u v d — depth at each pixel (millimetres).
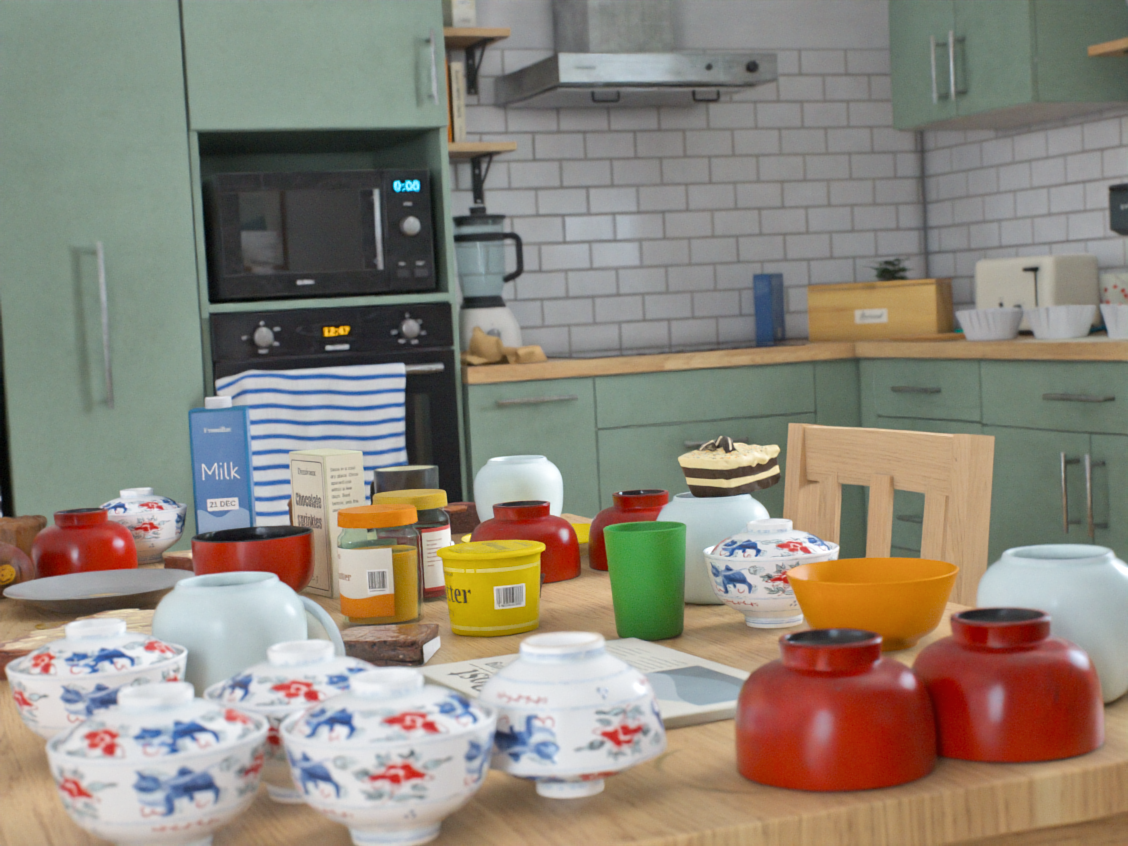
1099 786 1097
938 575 1530
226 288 4097
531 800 1085
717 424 4547
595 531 2010
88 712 1203
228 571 1781
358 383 4139
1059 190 4830
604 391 4433
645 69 4568
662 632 1571
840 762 1064
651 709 1080
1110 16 4431
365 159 4798
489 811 1066
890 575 1564
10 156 3915
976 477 2151
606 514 2011
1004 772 1092
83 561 2112
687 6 5130
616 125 5061
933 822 1056
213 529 2274
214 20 4059
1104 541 3811
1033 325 4111
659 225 5120
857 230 5352
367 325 4207
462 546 1683
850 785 1065
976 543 2155
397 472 2291
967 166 5211
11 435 3939
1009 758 1110
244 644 1307
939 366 4336
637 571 1563
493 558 1619
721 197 5186
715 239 5185
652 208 5111
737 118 5194
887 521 2314
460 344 4561
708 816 1032
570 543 1955
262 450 4053
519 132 4962
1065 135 4790
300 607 1353
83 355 3986
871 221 5365
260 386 4059
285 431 4086
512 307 4973
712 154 5171
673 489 4511
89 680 1198
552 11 4986
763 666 1128
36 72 3927
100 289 3954
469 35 4691
